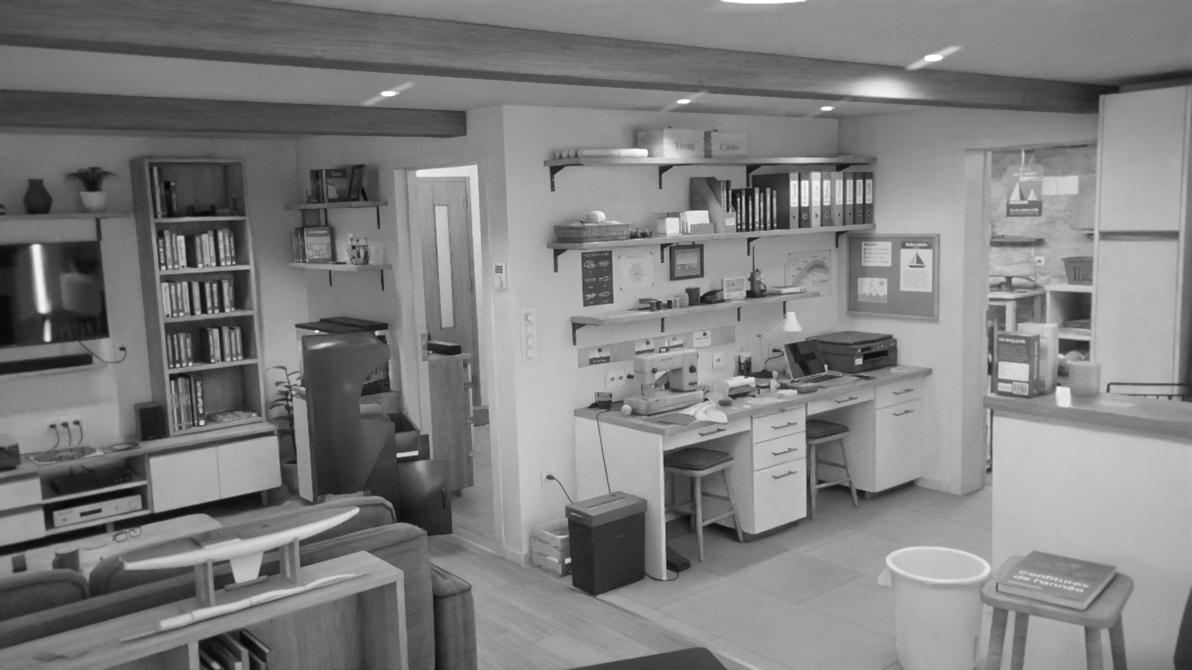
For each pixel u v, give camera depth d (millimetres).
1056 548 2899
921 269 5934
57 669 2224
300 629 2799
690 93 4507
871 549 5054
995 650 2519
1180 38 3453
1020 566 2606
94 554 4115
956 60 3748
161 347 5844
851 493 5731
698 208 5468
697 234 5291
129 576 2708
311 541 3022
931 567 3911
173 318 5860
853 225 6012
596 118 5062
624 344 5295
